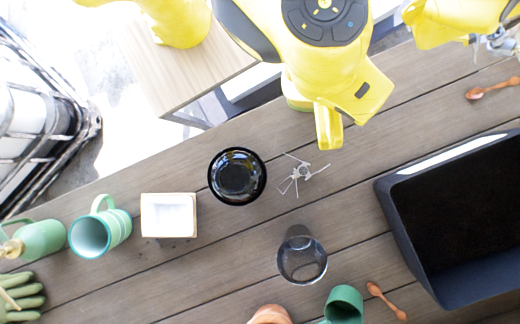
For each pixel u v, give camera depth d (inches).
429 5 11.72
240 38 12.27
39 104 50.52
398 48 26.20
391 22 53.03
